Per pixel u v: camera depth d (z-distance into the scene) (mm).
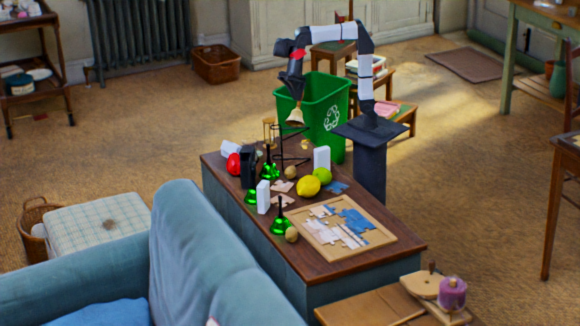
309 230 2904
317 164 3226
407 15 6781
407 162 5086
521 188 4784
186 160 5191
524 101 5781
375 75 5143
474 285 4022
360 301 2705
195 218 2989
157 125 5627
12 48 5991
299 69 3457
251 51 6336
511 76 5489
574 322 3768
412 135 5362
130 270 3255
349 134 3615
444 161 5083
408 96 5908
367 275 2792
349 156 5173
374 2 6597
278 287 2935
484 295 3954
